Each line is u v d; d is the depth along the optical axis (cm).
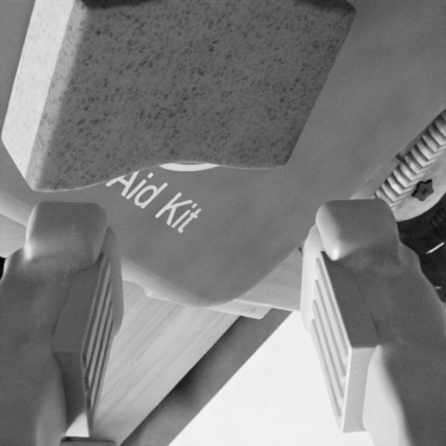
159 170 35.3
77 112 27.2
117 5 25.4
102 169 29.4
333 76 37.0
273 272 61.6
